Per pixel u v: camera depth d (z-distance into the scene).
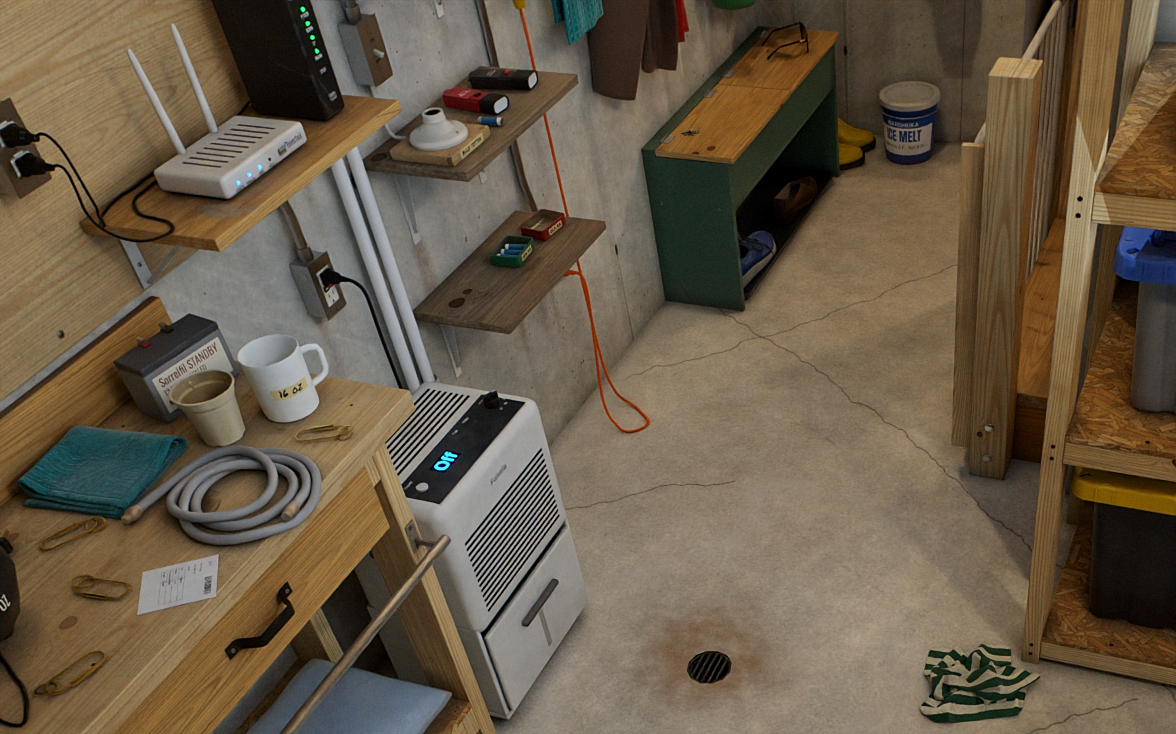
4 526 1.737
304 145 1.914
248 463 1.772
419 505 2.164
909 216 3.947
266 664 1.773
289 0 1.835
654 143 3.373
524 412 2.345
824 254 3.820
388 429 1.874
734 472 3.109
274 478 1.741
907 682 2.586
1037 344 3.059
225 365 1.937
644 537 2.962
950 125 4.247
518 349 2.995
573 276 3.165
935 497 2.989
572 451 3.216
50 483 1.765
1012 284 2.628
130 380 1.850
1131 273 1.949
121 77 1.805
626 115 3.245
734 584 2.828
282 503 1.709
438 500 2.166
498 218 2.800
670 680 2.636
